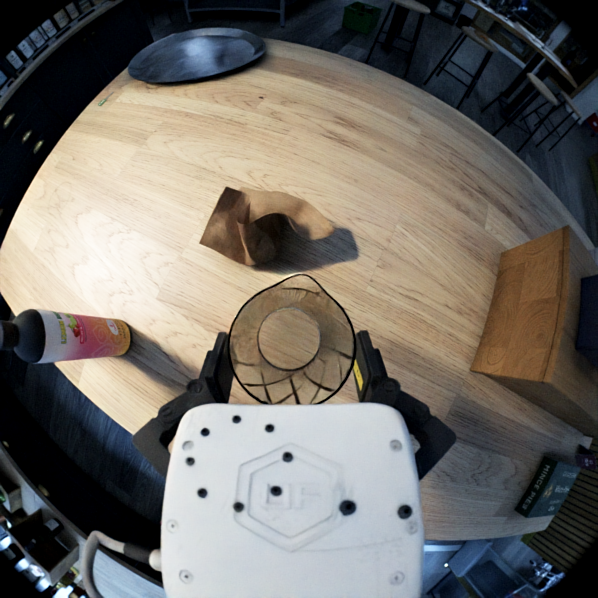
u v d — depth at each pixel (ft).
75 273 1.069
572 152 5.173
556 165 4.851
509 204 1.223
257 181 1.157
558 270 0.686
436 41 5.376
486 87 5.092
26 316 0.461
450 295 1.125
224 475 0.250
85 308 1.050
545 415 1.060
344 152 1.198
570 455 1.015
